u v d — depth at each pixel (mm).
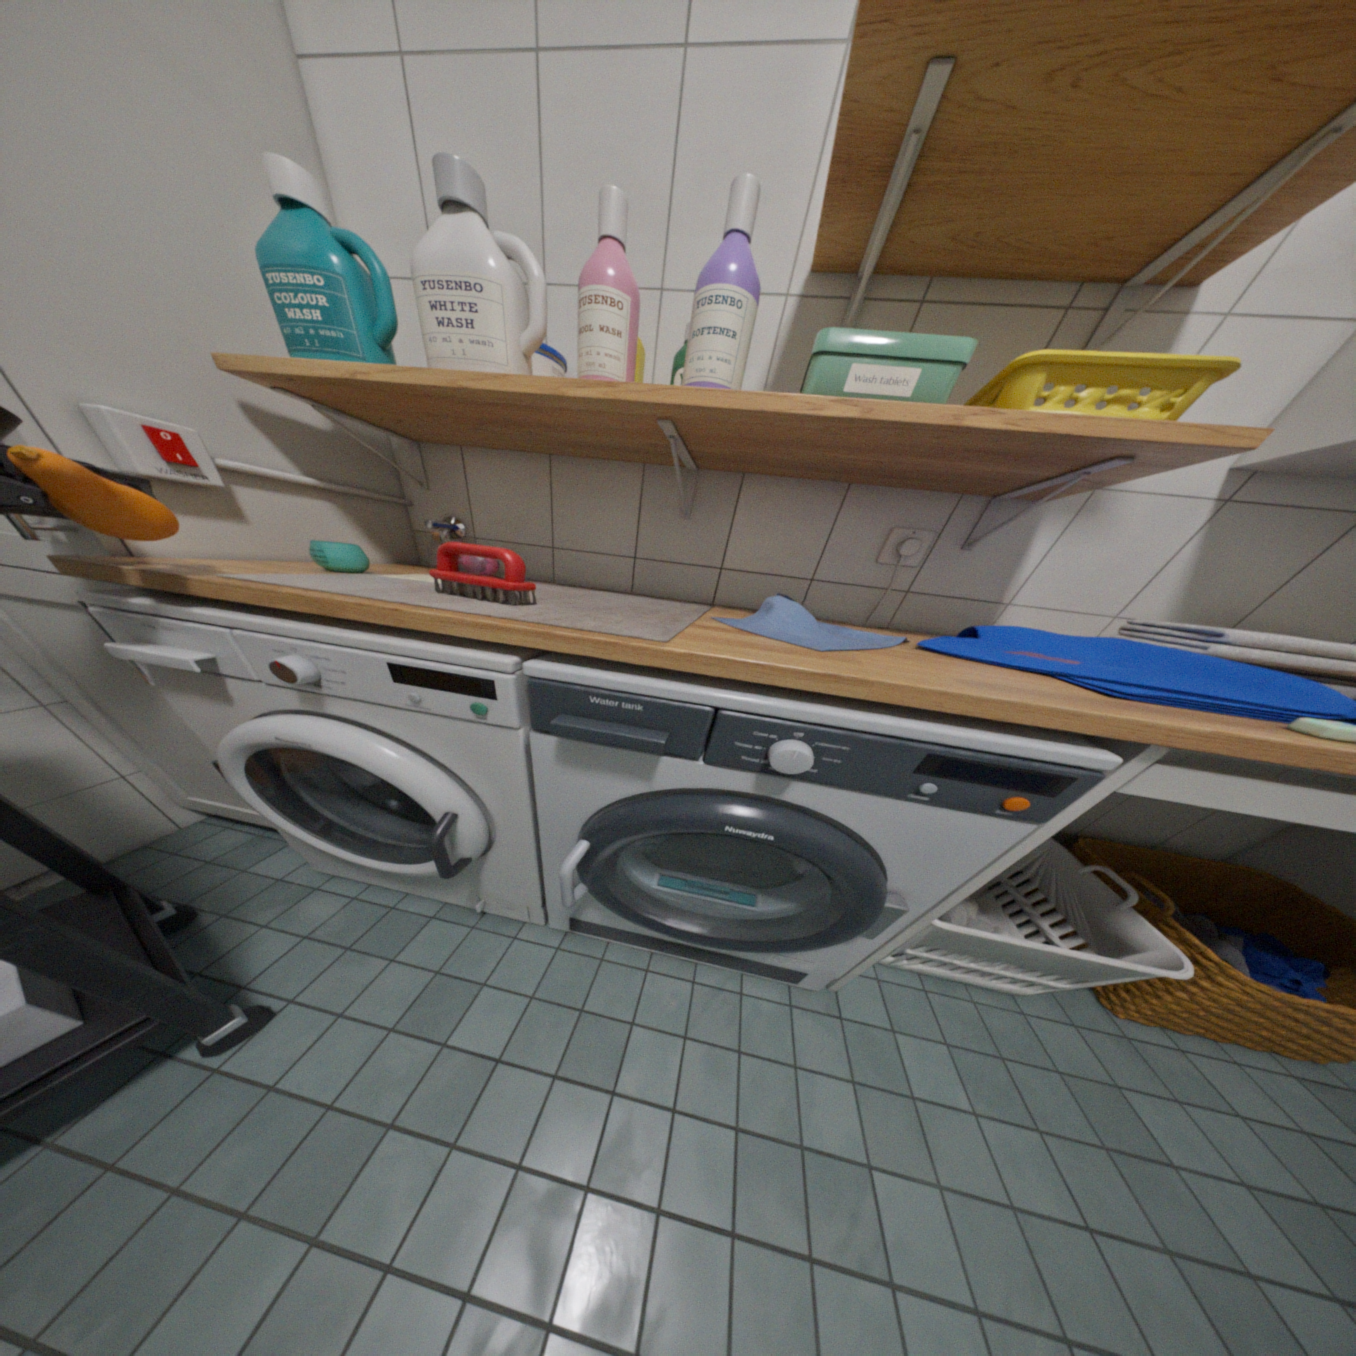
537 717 416
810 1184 499
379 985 658
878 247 430
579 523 779
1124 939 688
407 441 734
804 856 415
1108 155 348
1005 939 603
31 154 358
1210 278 465
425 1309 388
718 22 427
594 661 411
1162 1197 526
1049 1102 613
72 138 374
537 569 856
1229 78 290
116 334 428
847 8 408
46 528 435
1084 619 711
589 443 610
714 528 737
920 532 671
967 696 318
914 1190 505
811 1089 593
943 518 659
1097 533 632
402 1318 382
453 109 497
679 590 824
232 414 533
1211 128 320
